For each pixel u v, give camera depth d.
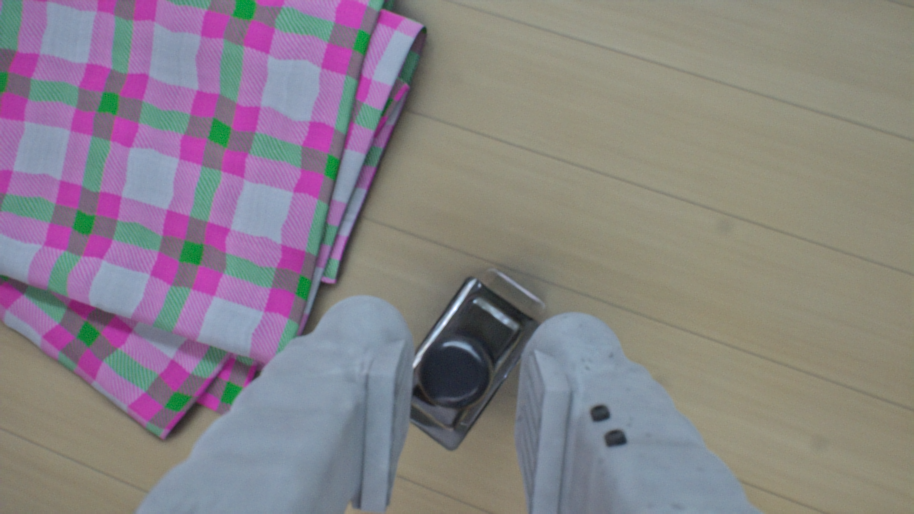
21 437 0.302
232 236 0.273
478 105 0.277
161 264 0.279
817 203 0.258
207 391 0.288
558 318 0.173
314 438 0.116
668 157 0.266
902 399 0.253
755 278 0.261
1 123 0.284
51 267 0.279
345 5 0.265
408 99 0.281
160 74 0.276
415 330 0.279
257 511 0.092
